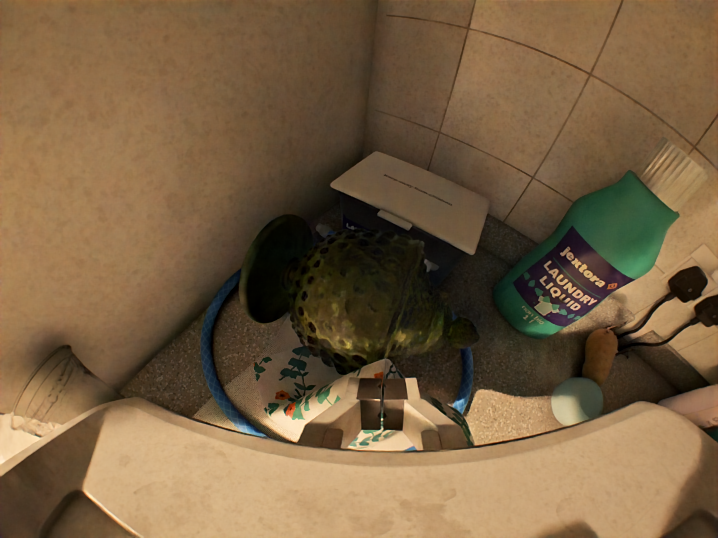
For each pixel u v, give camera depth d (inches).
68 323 5.13
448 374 9.79
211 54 5.36
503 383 9.47
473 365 10.05
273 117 9.08
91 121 3.67
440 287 12.69
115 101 3.95
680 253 5.90
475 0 6.20
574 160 8.20
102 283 6.07
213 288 11.67
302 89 9.29
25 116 2.06
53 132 2.90
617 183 5.30
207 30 4.70
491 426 8.25
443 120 11.44
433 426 2.49
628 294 9.21
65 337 5.10
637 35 3.13
